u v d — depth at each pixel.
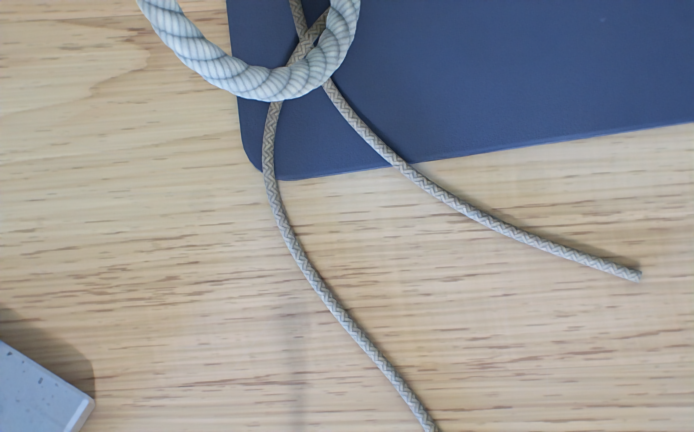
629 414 0.575
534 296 0.588
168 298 0.599
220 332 0.594
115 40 0.626
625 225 0.592
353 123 0.604
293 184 0.606
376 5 0.619
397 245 0.597
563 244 0.592
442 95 0.608
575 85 0.604
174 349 0.594
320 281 0.592
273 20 0.621
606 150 0.600
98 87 0.622
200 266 0.601
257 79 0.552
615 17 0.610
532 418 0.577
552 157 0.601
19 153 0.618
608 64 0.605
